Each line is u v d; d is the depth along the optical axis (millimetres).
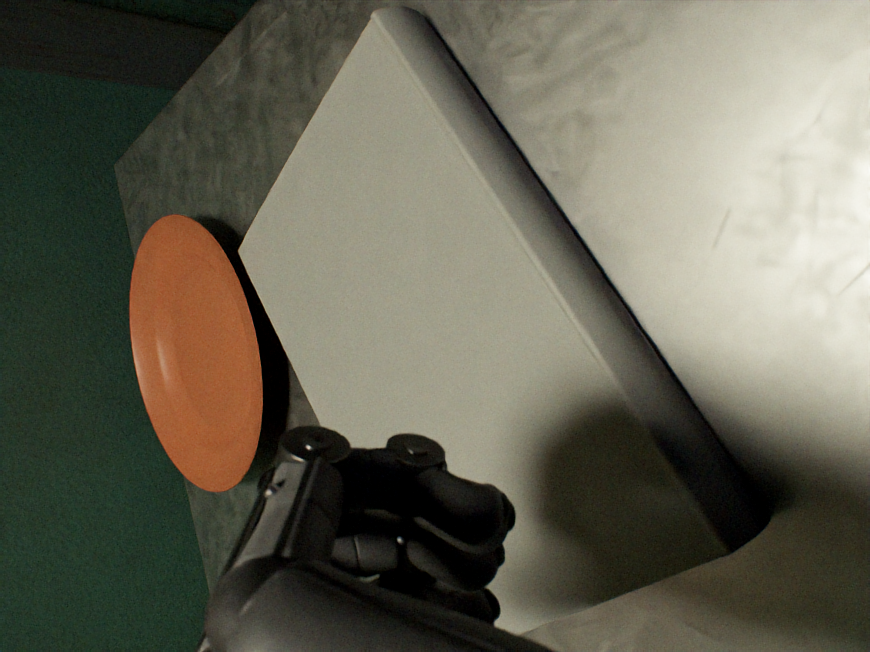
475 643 75
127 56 589
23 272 495
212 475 436
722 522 188
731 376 204
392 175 260
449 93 242
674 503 195
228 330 420
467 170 234
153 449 536
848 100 172
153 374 488
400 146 255
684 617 227
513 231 222
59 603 470
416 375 265
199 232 397
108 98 568
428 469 123
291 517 98
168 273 455
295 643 76
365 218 274
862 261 175
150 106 594
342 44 310
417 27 256
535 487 231
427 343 258
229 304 414
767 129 186
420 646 74
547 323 218
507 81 247
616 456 207
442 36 266
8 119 508
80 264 525
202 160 422
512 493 238
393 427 280
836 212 177
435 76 244
